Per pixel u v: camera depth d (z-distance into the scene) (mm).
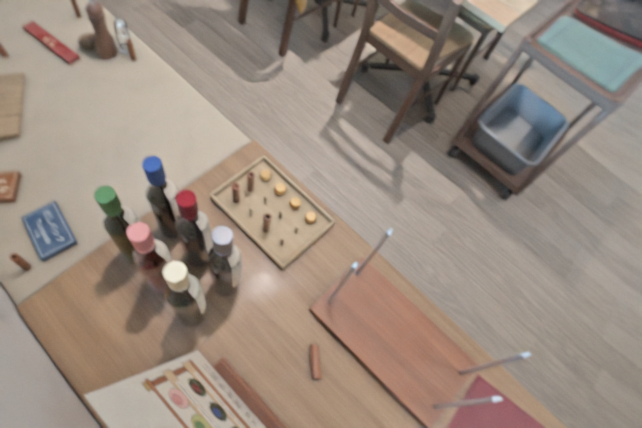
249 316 822
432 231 1895
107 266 832
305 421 749
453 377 798
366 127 2125
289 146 2013
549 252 1922
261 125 2049
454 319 1718
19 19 1136
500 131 2052
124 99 1048
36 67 1065
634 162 2265
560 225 2001
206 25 2323
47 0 1183
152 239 644
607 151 2279
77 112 1014
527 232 1957
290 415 751
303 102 2148
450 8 1409
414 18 1558
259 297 841
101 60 1099
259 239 893
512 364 1660
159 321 797
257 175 965
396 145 2096
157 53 2182
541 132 2080
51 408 571
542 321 1761
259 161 971
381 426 760
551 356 1694
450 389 787
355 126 2120
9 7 1151
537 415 799
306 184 1927
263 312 828
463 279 1805
